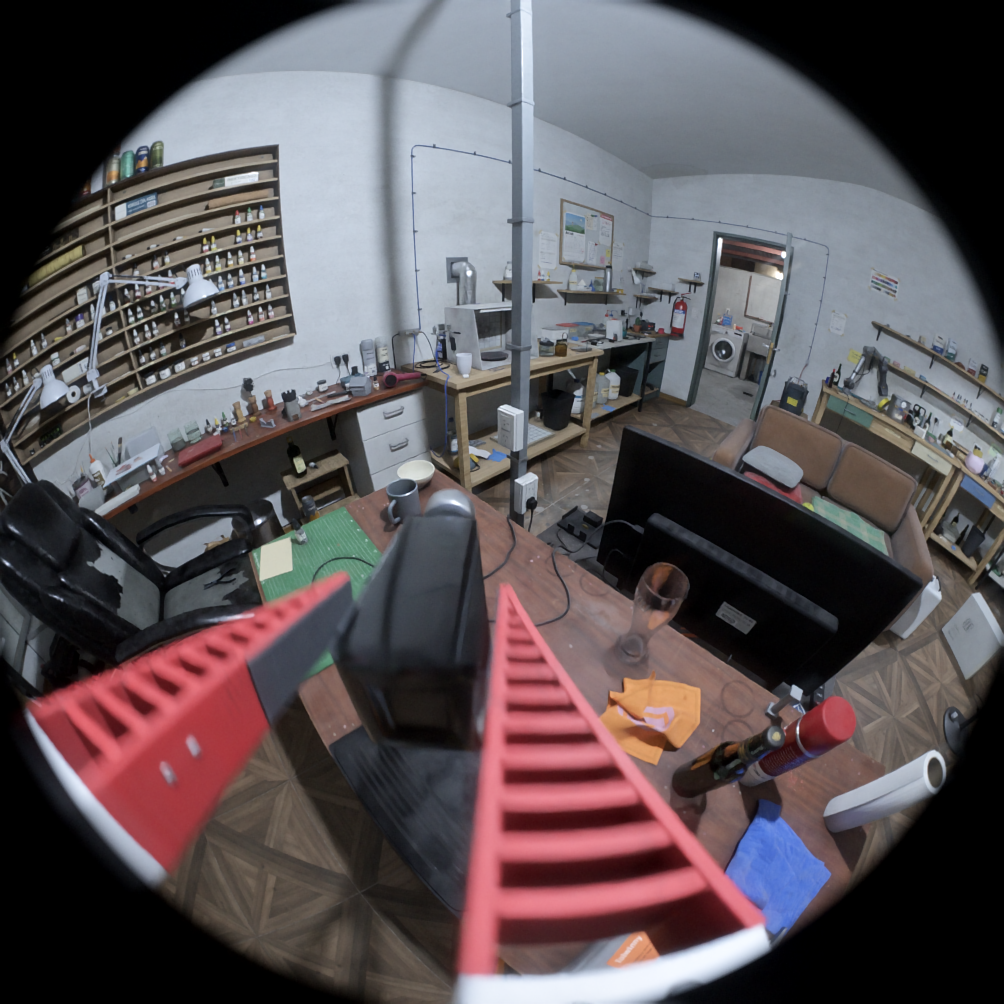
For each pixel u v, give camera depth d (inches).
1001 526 36.21
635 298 129.55
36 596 12.69
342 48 20.97
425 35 22.65
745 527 23.45
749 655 25.02
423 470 40.57
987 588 39.42
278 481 67.84
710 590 26.34
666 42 20.62
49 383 20.15
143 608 29.10
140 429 41.08
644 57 27.14
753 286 174.27
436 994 10.91
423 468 40.56
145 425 41.64
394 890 23.11
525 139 21.43
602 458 103.18
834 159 36.82
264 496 66.67
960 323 35.09
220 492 58.57
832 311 76.99
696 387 141.88
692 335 126.69
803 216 66.32
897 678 35.04
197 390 47.24
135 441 41.00
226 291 41.08
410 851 10.92
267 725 2.78
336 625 4.65
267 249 43.88
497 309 68.13
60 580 16.97
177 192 25.61
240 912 14.12
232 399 53.25
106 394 33.21
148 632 22.90
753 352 183.41
